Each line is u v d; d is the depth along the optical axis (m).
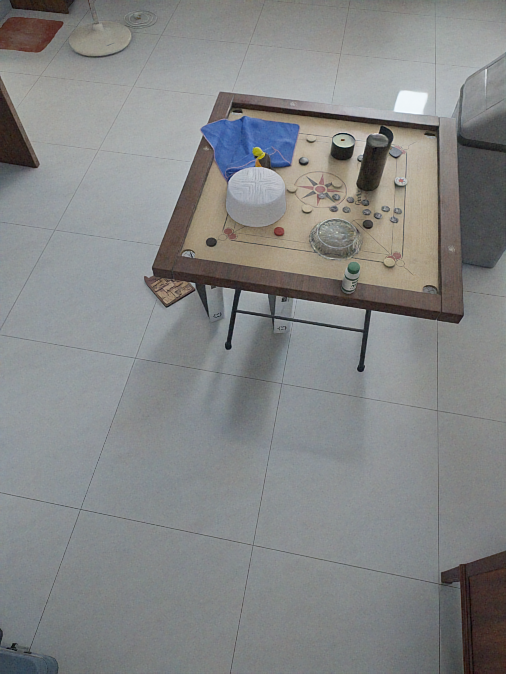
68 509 1.662
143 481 1.712
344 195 1.549
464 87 1.855
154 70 3.042
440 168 1.584
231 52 3.149
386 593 1.529
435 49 3.166
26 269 2.211
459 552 1.591
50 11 3.412
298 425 1.820
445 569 1.565
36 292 2.143
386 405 1.862
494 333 2.030
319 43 3.204
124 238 2.309
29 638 1.467
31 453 1.764
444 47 3.178
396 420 1.830
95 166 2.575
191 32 3.277
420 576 1.554
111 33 3.169
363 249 1.431
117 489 1.697
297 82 2.973
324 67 3.058
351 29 3.296
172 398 1.877
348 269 1.247
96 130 2.732
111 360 1.965
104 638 1.467
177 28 3.304
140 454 1.762
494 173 1.798
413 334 2.028
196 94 2.910
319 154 1.652
